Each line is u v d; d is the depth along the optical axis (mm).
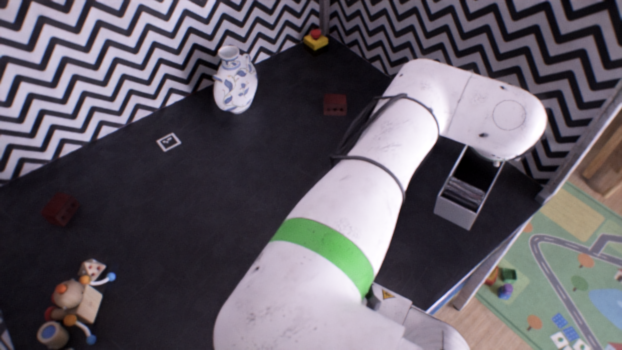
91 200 1203
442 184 1236
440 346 546
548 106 1083
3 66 1044
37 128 1200
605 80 935
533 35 1017
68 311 933
